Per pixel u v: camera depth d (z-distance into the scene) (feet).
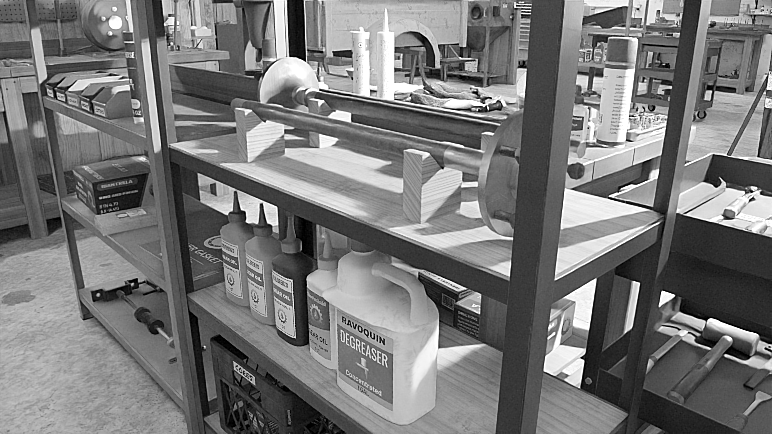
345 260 3.434
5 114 9.544
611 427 3.375
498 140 2.355
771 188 4.364
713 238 3.157
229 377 4.760
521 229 2.204
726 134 19.219
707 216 3.872
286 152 4.221
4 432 5.635
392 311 3.316
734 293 3.244
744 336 4.378
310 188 3.422
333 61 37.878
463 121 3.452
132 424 5.810
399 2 19.771
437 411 3.514
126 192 6.754
